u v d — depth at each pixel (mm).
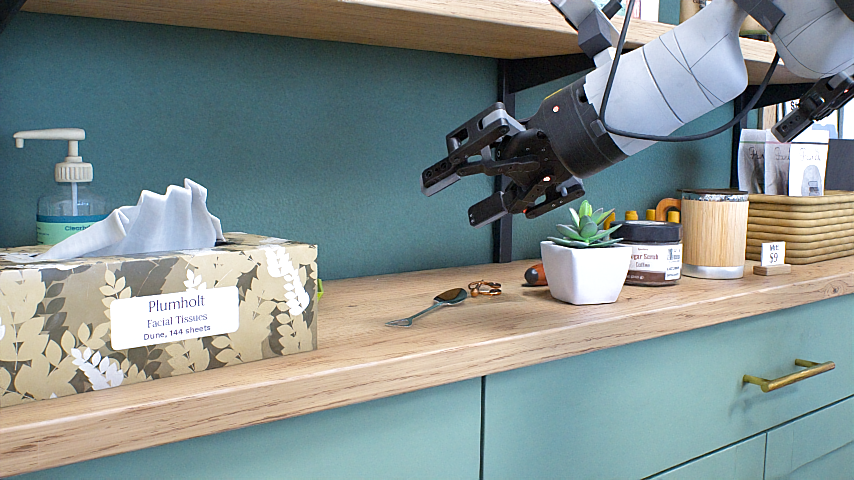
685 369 941
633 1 647
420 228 1108
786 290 1030
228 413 565
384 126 1056
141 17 800
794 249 1204
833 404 1195
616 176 1353
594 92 655
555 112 671
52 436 493
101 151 839
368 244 1057
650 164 1407
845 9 549
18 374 518
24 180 795
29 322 520
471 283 954
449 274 1079
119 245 603
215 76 908
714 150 1524
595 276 871
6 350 512
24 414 502
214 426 559
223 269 611
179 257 586
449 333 741
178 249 639
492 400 751
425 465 708
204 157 909
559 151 671
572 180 748
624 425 878
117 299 558
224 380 583
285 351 654
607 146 661
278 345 649
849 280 1140
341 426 650
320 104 995
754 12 596
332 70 1001
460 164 701
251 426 600
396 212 1080
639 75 638
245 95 933
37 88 795
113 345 559
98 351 552
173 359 590
